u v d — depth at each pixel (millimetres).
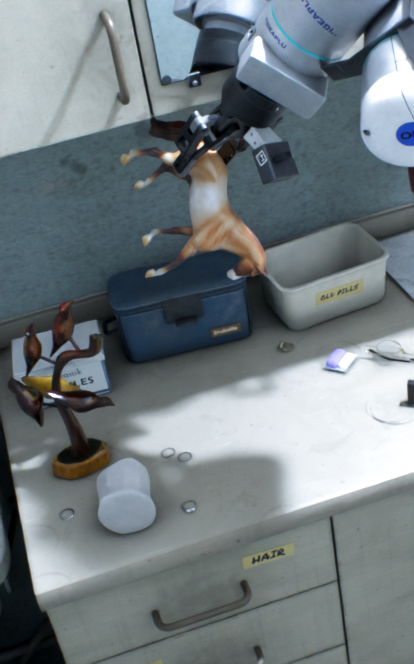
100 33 1143
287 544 1369
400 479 1338
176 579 1345
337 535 1388
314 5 1006
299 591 1426
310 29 1024
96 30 1140
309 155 1729
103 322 1658
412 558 1457
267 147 1141
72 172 1625
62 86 1162
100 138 1609
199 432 1472
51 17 1119
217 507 1338
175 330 1611
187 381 1578
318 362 1565
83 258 1711
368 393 1483
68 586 1273
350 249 1742
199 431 1474
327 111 1695
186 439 1463
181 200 1706
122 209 1684
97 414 1546
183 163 1210
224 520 1317
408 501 1392
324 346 1597
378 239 1841
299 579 1413
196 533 1305
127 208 1686
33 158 1595
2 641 2125
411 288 1680
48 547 1327
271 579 1397
